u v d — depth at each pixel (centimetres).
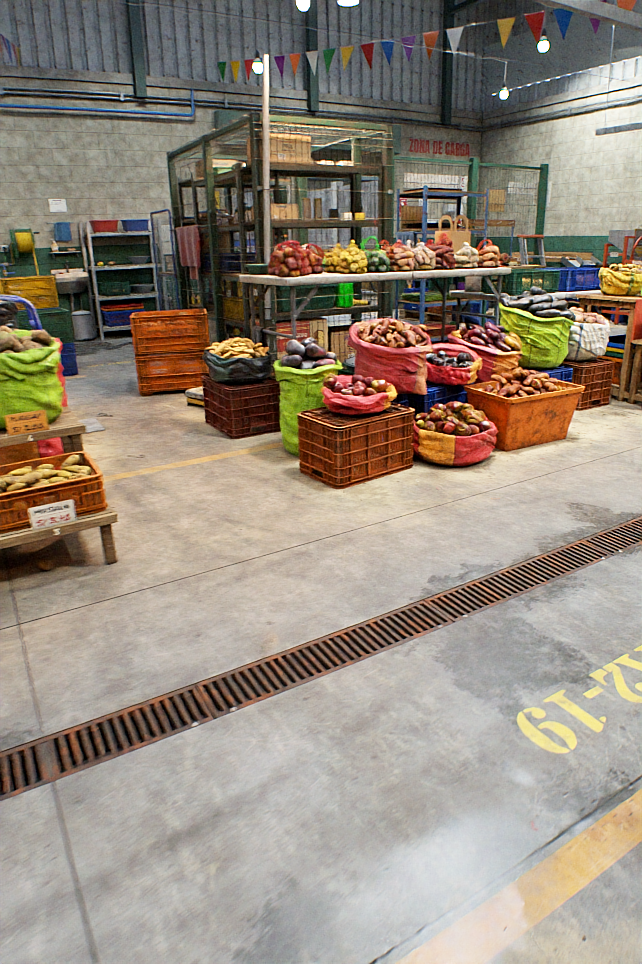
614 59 843.1
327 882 112.6
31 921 105.6
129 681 168.2
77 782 135.5
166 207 840.7
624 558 226.2
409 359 328.4
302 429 310.3
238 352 370.7
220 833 123.0
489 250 421.7
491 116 1037.4
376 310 516.5
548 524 255.2
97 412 448.1
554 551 233.0
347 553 235.8
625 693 158.2
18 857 117.7
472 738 145.9
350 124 449.4
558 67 913.6
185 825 124.9
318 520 264.4
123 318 817.0
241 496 291.5
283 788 133.5
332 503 281.3
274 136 434.1
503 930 103.0
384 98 964.4
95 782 135.5
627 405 433.9
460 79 1023.2
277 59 731.0
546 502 276.5
